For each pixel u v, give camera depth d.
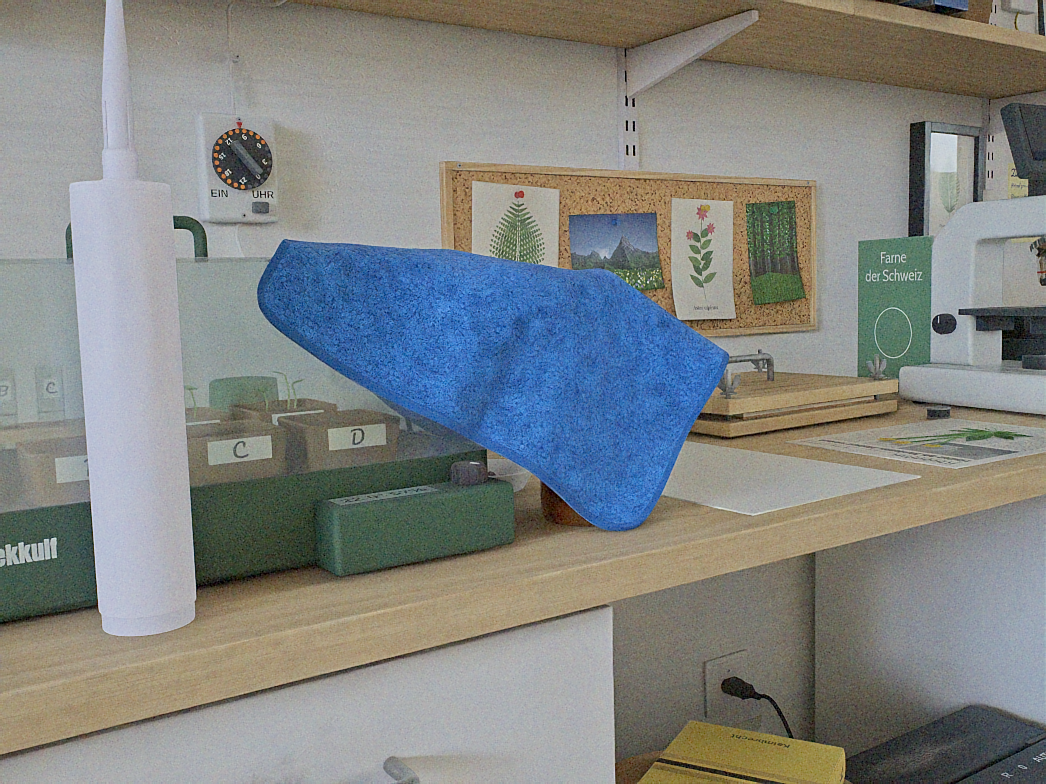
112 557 0.507
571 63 1.316
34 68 0.969
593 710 0.663
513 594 0.589
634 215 1.376
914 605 1.457
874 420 1.210
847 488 0.815
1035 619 1.309
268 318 0.597
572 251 1.322
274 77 1.100
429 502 0.619
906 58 1.453
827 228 1.615
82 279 0.496
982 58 1.467
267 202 1.065
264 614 0.541
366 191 1.169
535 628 0.632
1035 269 1.957
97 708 0.464
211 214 1.045
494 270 0.660
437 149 1.216
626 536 0.687
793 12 1.186
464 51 1.227
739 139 1.494
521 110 1.279
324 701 0.555
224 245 1.082
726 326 1.489
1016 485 0.878
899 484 0.834
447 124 1.221
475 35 1.234
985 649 1.371
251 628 0.519
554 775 0.649
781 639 1.623
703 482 0.855
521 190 1.261
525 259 1.283
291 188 1.119
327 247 0.633
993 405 1.240
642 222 1.385
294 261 0.610
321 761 0.557
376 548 0.601
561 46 1.306
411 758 0.589
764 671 1.606
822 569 1.591
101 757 0.492
